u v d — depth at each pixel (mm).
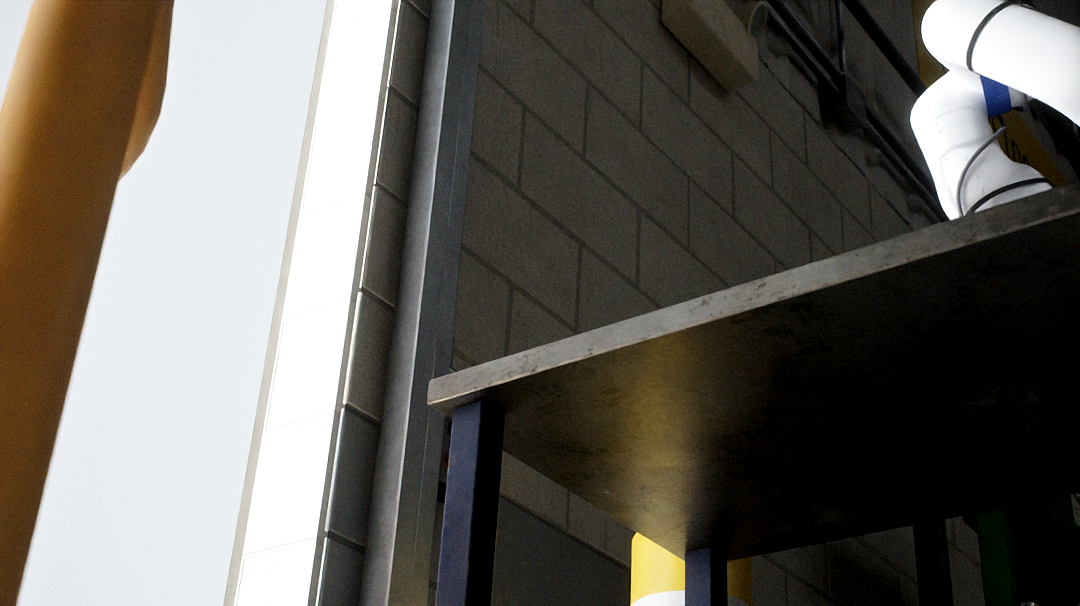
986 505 1662
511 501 2450
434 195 2333
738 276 3421
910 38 5120
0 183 855
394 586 1999
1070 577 4180
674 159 3317
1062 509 3419
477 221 2598
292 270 2419
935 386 1427
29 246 833
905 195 4593
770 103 3887
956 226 1226
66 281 840
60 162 865
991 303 1290
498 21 2851
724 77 3611
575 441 1581
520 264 2674
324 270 2364
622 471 1641
